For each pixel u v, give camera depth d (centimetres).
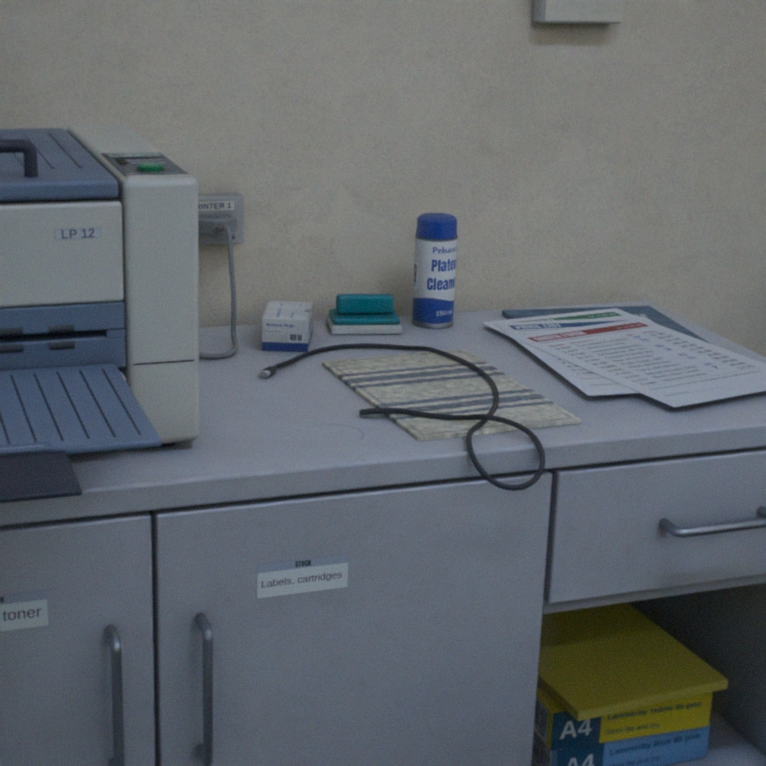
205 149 175.9
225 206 176.2
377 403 150.7
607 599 152.8
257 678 138.2
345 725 143.3
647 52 192.8
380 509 137.3
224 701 137.7
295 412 148.3
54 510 126.0
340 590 138.5
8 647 128.3
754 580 159.0
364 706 143.4
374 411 146.9
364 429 144.0
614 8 185.6
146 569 130.7
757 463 151.5
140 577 130.7
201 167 176.4
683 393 156.1
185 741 137.5
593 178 195.7
